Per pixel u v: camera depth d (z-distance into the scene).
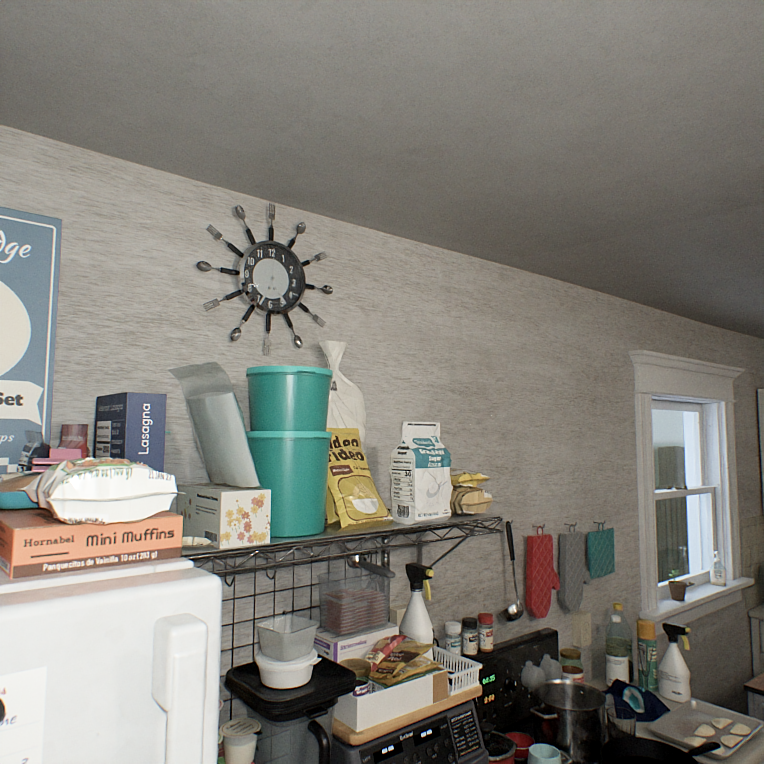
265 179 1.465
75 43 0.964
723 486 3.284
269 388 1.282
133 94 1.107
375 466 1.764
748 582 3.221
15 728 0.496
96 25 0.921
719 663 3.106
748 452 3.526
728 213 1.670
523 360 2.239
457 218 1.728
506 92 1.088
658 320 2.929
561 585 2.250
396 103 1.130
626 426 2.675
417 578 1.567
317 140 1.277
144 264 1.377
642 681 2.268
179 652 0.538
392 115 1.173
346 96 1.109
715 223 1.747
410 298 1.896
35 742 0.504
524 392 2.230
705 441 3.362
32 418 1.027
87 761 0.528
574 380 2.441
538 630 2.136
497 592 2.064
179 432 1.403
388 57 0.991
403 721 1.297
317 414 1.310
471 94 1.096
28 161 1.241
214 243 1.489
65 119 1.192
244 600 1.478
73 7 0.883
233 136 1.260
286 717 1.116
